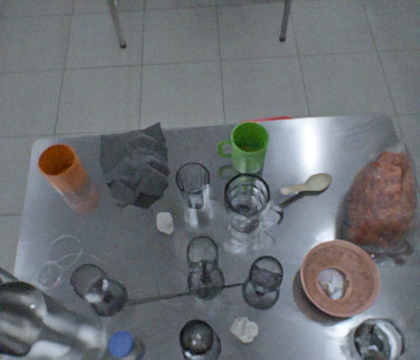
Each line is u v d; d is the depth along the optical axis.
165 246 0.909
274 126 1.042
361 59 2.109
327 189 0.959
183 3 2.331
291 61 2.117
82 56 2.173
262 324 0.829
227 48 2.170
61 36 2.243
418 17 2.230
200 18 2.274
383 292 0.851
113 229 0.930
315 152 1.004
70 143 1.036
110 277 0.881
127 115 1.994
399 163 0.809
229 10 2.296
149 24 2.265
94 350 0.816
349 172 0.977
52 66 2.149
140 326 0.834
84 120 1.989
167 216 0.913
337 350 0.804
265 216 0.933
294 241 0.905
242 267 0.883
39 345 0.684
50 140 1.042
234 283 0.868
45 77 2.116
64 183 0.913
